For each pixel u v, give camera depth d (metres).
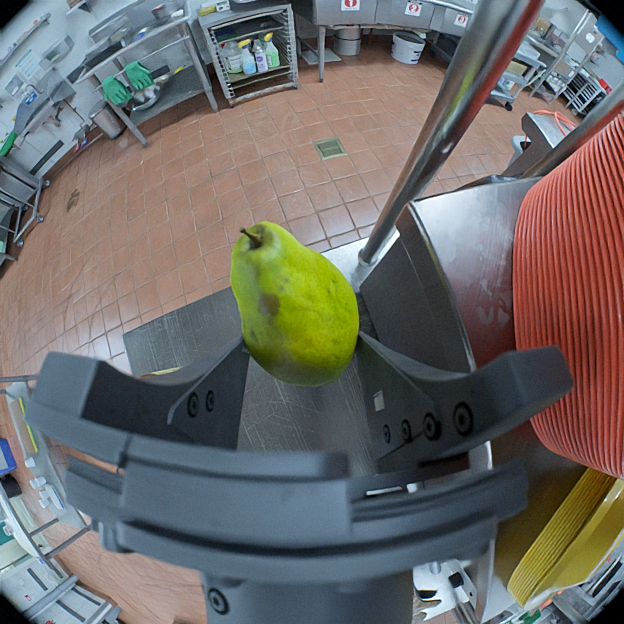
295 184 1.384
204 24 0.678
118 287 1.352
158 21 0.632
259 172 1.399
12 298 1.399
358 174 1.385
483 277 0.141
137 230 1.387
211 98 1.311
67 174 1.506
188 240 1.367
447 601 0.307
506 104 1.422
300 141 1.418
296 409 0.389
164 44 0.998
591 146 0.059
